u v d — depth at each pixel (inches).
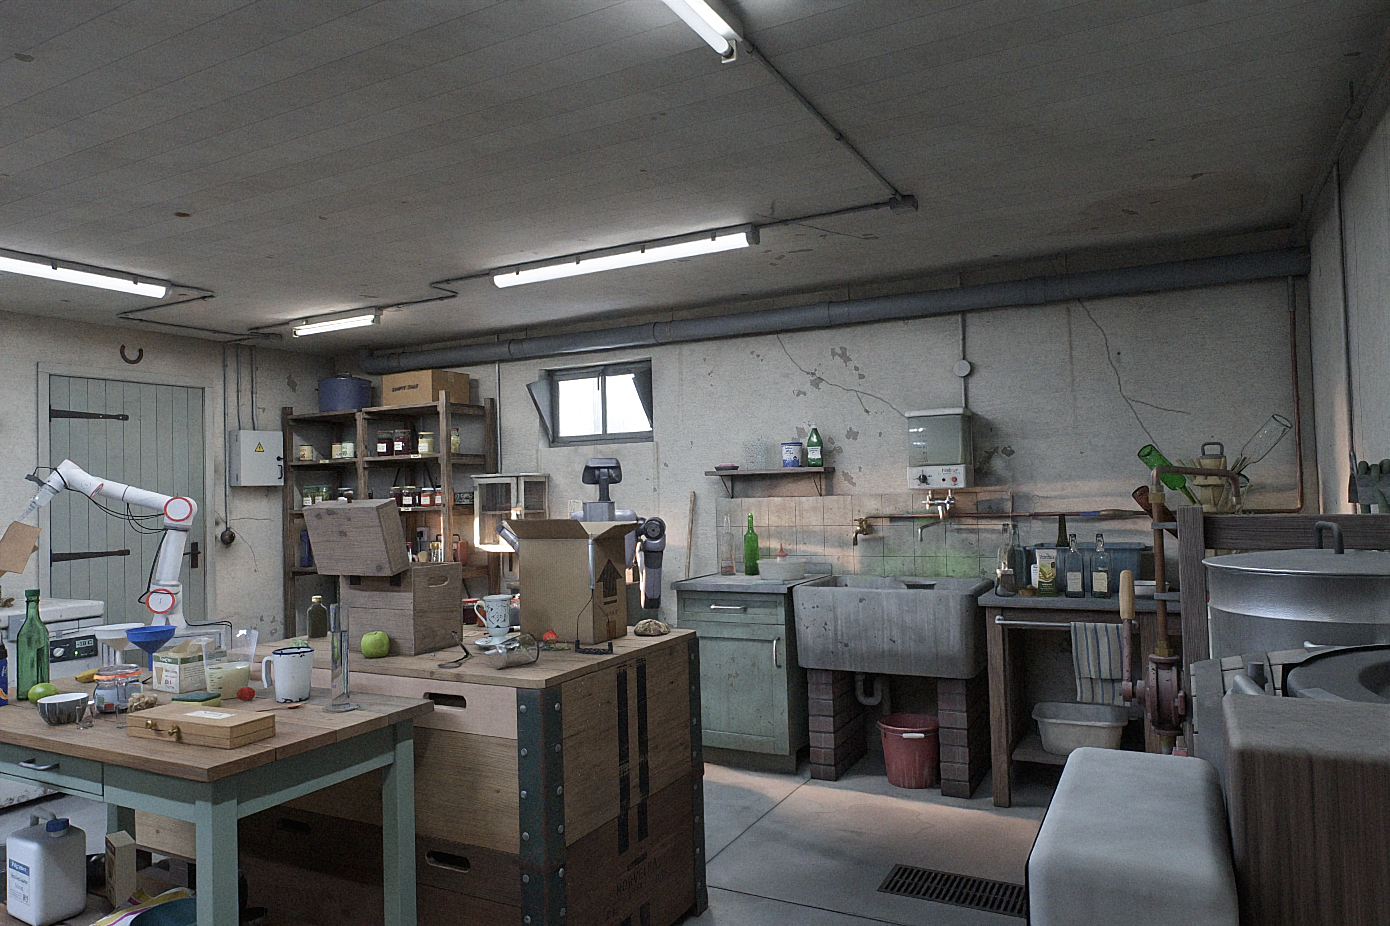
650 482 200.09
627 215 128.51
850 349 179.06
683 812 107.43
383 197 117.83
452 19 74.40
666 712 104.87
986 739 161.44
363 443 217.67
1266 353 146.27
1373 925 7.98
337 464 232.94
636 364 206.83
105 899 98.16
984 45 81.46
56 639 159.85
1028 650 162.71
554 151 103.71
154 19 73.08
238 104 89.11
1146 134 103.74
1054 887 8.41
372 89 86.69
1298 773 8.26
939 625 147.07
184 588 208.09
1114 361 156.77
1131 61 85.42
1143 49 83.10
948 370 170.10
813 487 182.30
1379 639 49.11
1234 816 8.56
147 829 121.48
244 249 140.14
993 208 130.19
